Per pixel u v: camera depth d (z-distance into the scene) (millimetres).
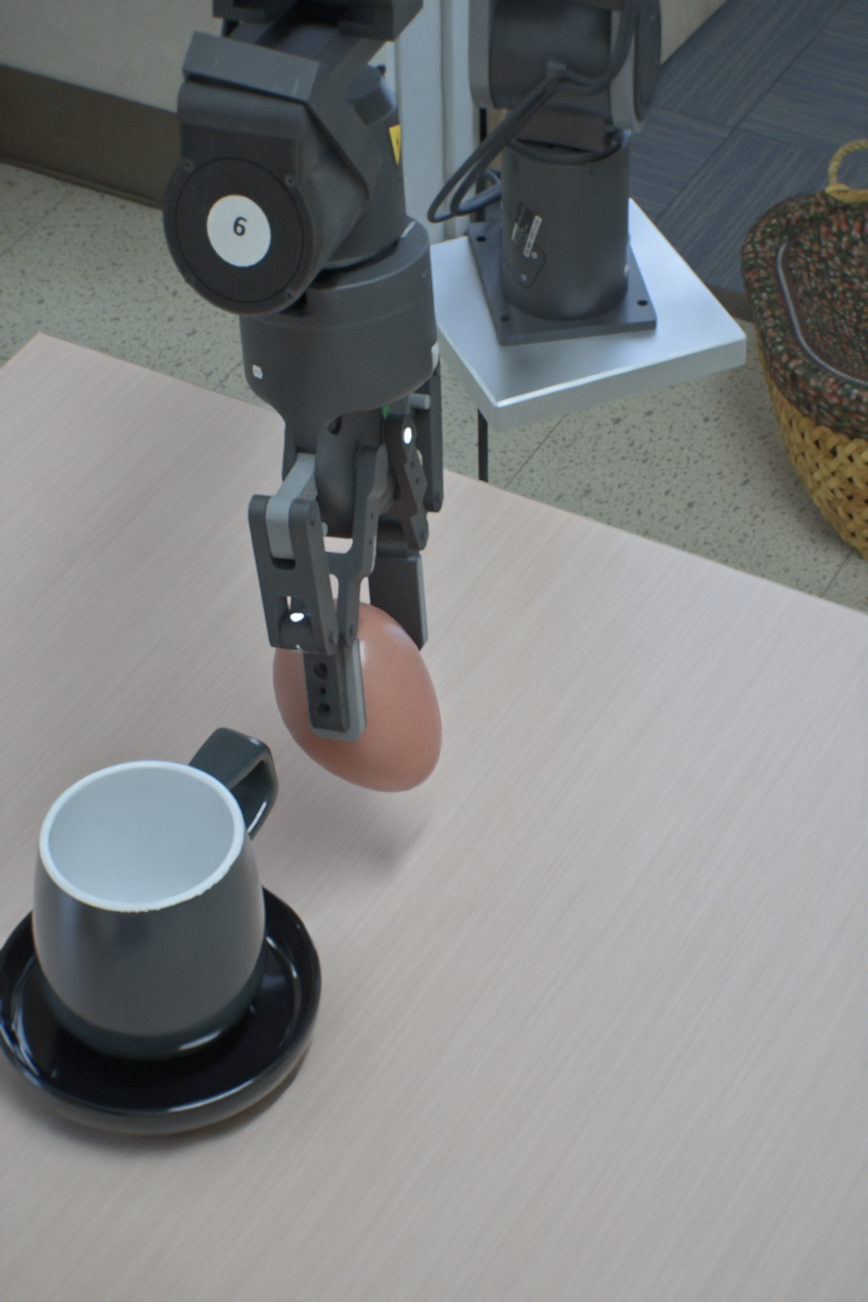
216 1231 1170
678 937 1281
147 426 1556
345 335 1174
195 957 1180
